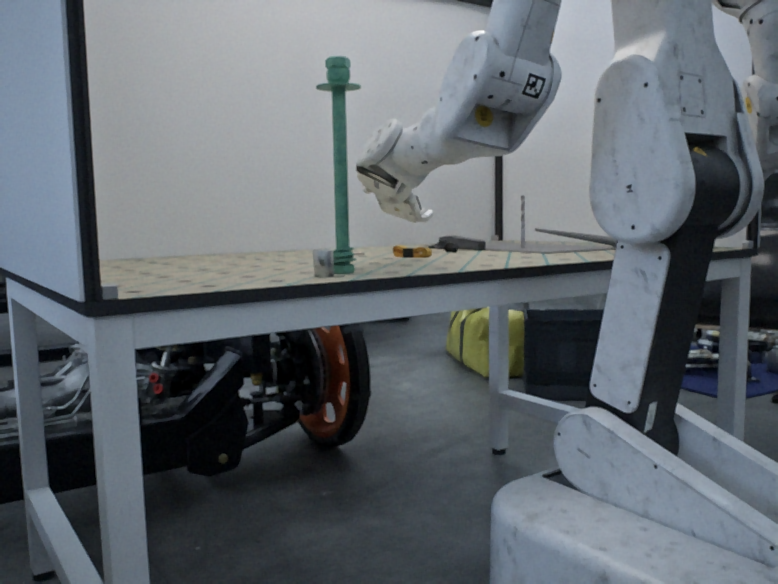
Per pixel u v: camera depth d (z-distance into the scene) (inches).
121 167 67.12
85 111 32.55
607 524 39.92
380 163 46.12
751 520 36.00
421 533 72.66
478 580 63.09
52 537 53.28
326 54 78.30
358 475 89.25
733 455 42.60
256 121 74.36
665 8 39.01
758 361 147.18
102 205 66.45
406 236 86.49
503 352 94.23
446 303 46.10
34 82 38.63
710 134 40.41
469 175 91.28
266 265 55.46
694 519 38.27
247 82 73.44
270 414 97.00
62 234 35.29
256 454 97.84
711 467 43.87
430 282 44.72
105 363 34.38
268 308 39.02
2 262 57.85
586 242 83.05
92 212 33.10
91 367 35.12
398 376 143.24
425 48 85.73
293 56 76.10
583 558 36.88
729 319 66.93
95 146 65.65
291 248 77.90
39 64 36.96
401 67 84.01
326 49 78.24
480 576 63.78
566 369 122.29
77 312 35.09
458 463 92.82
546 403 88.13
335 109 45.41
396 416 114.97
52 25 33.37
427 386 134.50
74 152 32.45
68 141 32.33
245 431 83.57
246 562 67.20
